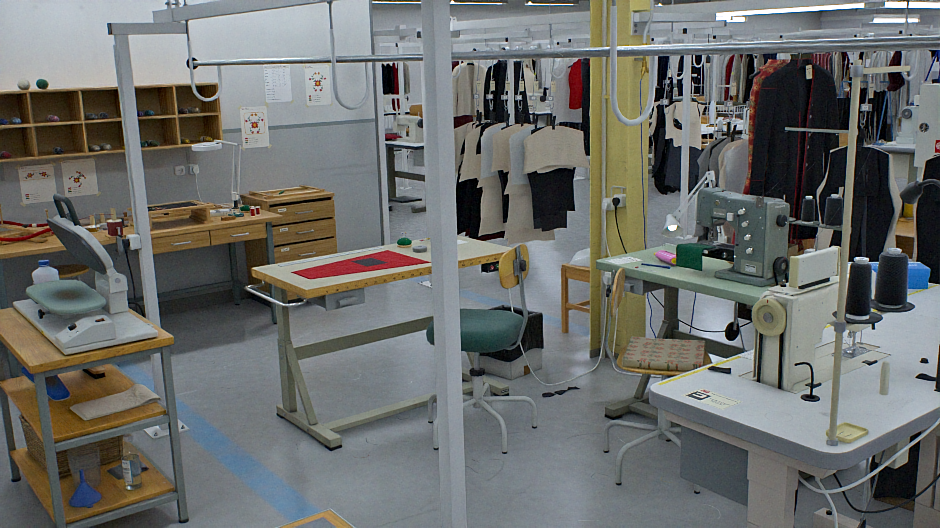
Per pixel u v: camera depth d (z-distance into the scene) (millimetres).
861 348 2746
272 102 6780
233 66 6555
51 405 3564
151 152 6305
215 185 6621
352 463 4056
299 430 4434
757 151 4750
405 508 3638
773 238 3773
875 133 13472
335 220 7267
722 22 8288
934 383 2447
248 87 6649
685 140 8488
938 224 4331
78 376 3888
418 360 5406
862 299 2034
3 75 5678
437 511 3607
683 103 8438
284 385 4517
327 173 7154
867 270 2022
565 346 5586
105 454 3760
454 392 2361
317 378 5150
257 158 6782
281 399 4847
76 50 5908
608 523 3478
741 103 13125
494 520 3524
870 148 4537
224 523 3561
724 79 15026
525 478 3866
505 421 4471
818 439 2120
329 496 3756
